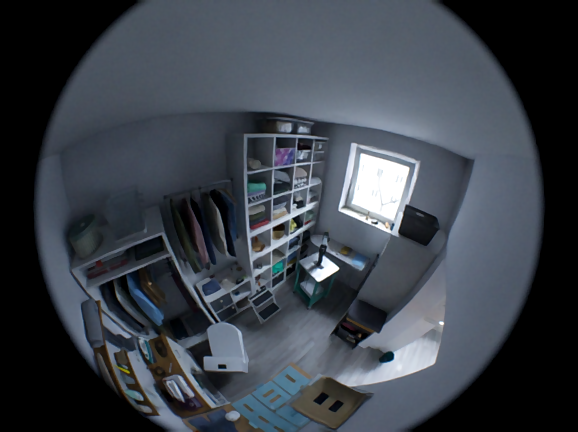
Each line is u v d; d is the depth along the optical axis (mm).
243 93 672
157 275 1345
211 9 71
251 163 1469
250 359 1466
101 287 562
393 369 1099
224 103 905
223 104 939
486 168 389
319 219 2896
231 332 1406
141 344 650
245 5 81
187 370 744
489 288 166
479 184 482
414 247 1149
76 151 339
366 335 1494
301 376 829
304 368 1391
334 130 2174
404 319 1101
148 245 927
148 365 500
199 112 1175
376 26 98
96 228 546
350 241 2547
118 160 763
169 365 642
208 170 1511
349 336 1729
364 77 331
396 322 1176
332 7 82
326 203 2689
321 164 2421
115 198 828
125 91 221
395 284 1352
